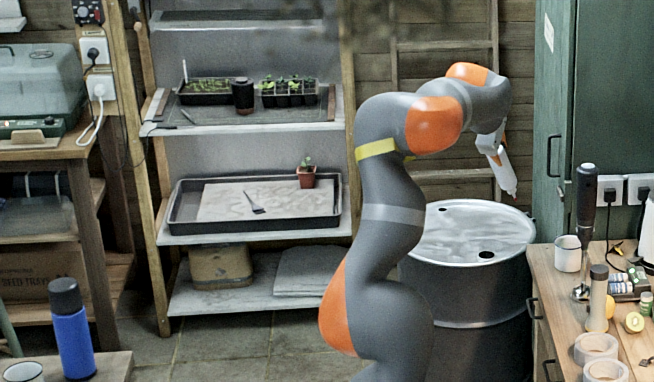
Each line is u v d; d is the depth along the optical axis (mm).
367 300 2340
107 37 3849
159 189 4648
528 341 3887
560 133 3384
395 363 2370
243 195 4515
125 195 4585
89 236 4085
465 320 3652
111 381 2828
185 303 4463
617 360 2774
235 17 4118
